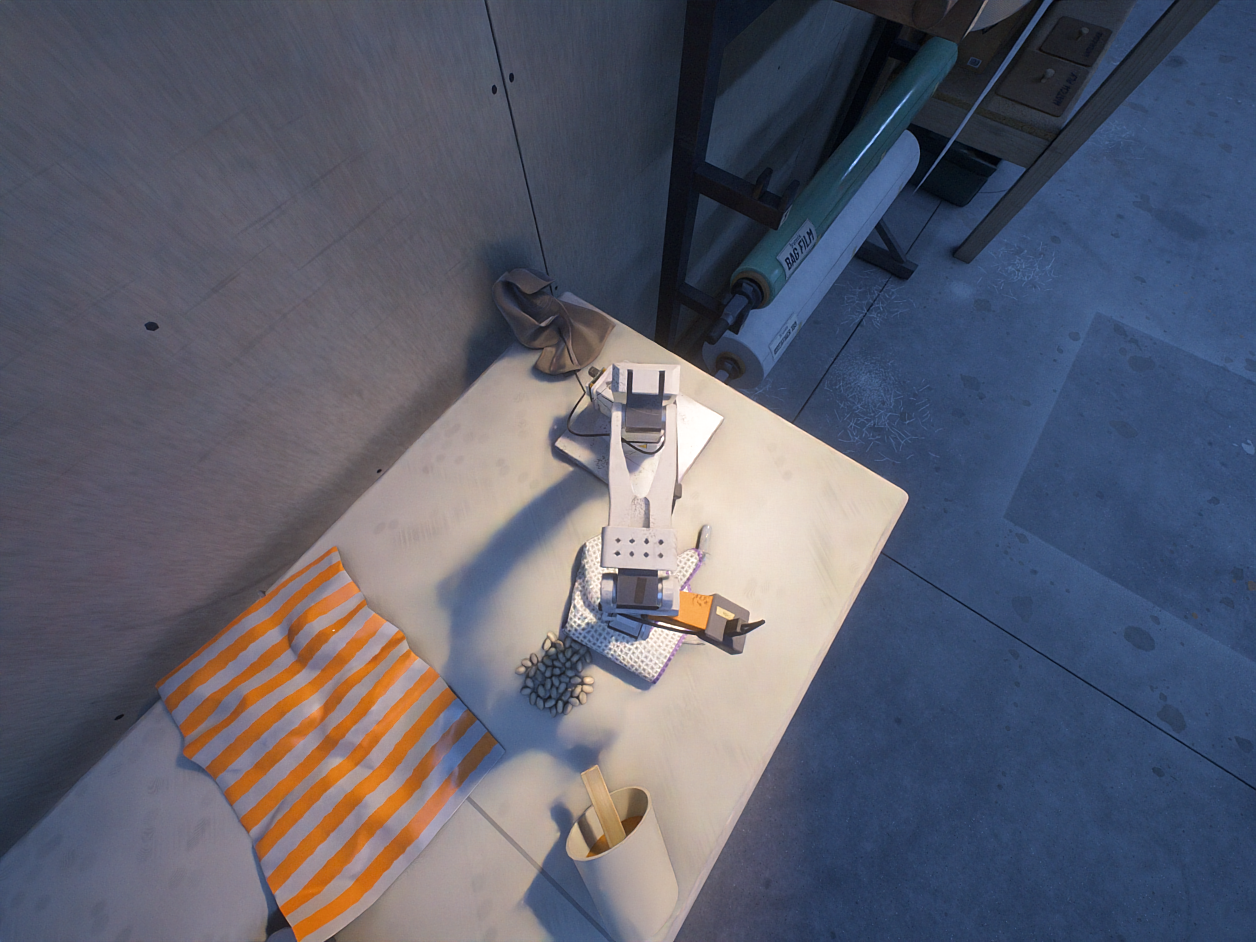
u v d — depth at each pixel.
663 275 0.848
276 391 0.429
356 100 0.348
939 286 1.598
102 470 0.349
